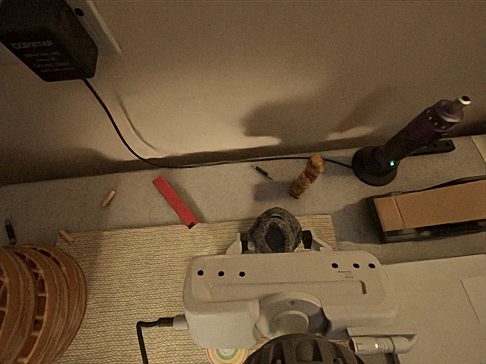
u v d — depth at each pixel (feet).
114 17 0.644
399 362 1.010
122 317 1.109
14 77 0.791
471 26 0.806
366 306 0.620
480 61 0.976
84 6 0.583
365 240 1.241
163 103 0.999
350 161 1.406
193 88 0.935
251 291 0.687
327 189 1.343
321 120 1.274
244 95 1.010
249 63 0.848
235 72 0.881
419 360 1.010
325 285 0.694
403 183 1.354
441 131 0.904
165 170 1.392
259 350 0.496
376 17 0.733
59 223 1.282
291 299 0.607
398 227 1.044
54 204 1.320
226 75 0.890
